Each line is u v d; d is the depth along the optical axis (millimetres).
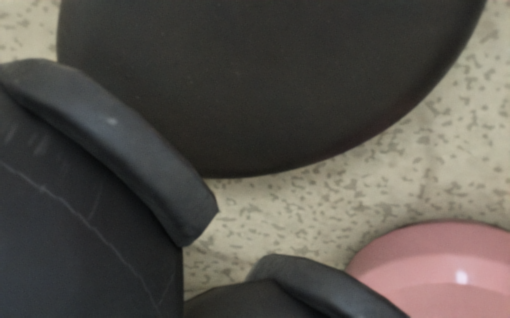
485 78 177
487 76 177
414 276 192
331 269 61
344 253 214
